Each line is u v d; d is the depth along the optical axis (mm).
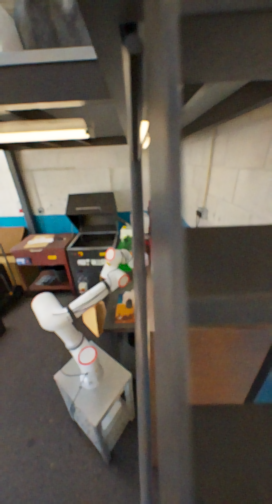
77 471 1184
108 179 2713
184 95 862
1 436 1355
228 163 1215
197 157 1807
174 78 108
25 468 1206
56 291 2888
